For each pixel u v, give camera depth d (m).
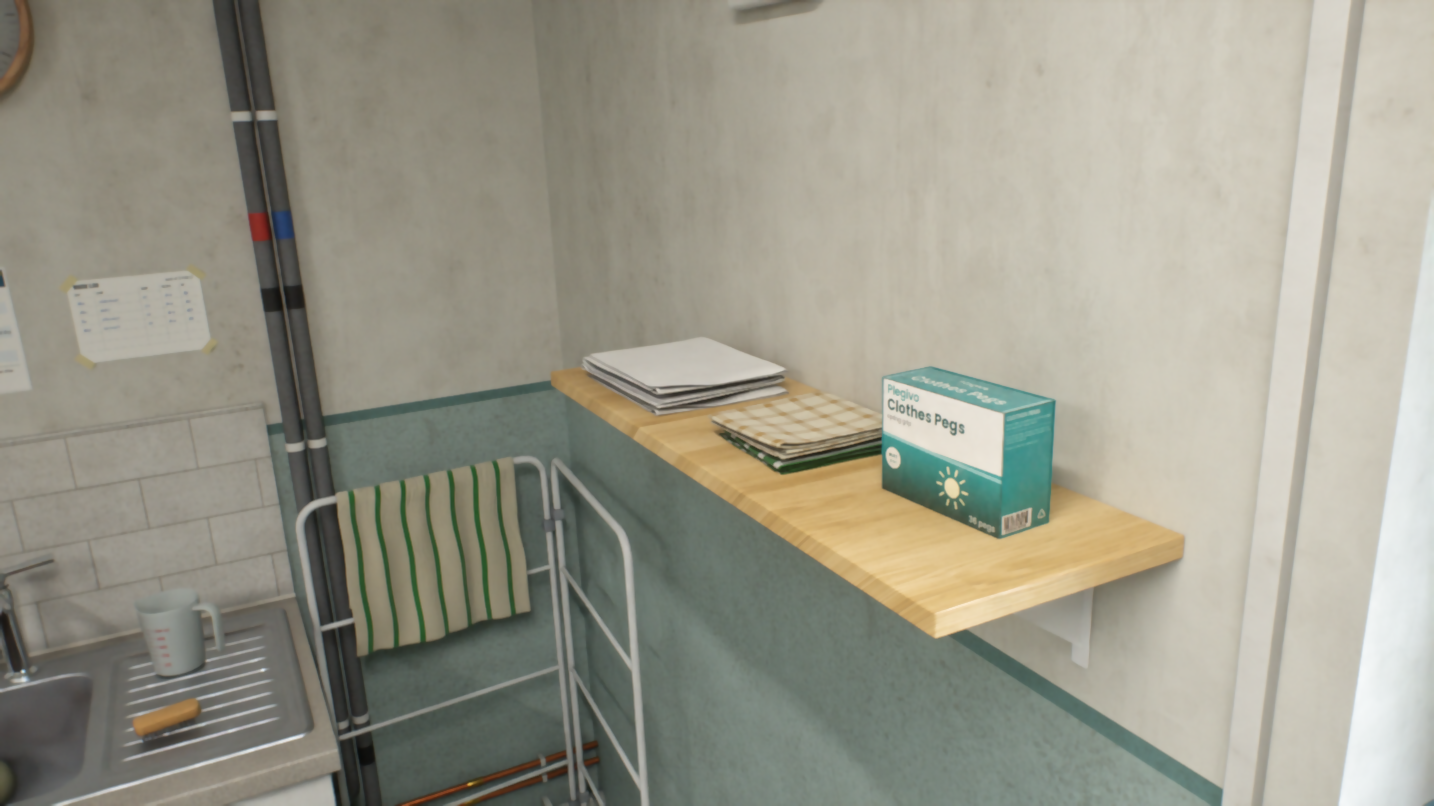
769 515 0.935
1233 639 0.821
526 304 2.194
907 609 0.762
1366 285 0.682
